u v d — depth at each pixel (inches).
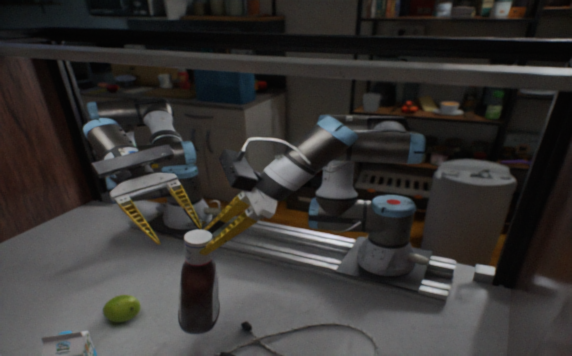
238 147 107.27
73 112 49.99
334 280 40.83
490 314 36.51
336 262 41.20
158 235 48.10
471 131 107.74
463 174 84.84
